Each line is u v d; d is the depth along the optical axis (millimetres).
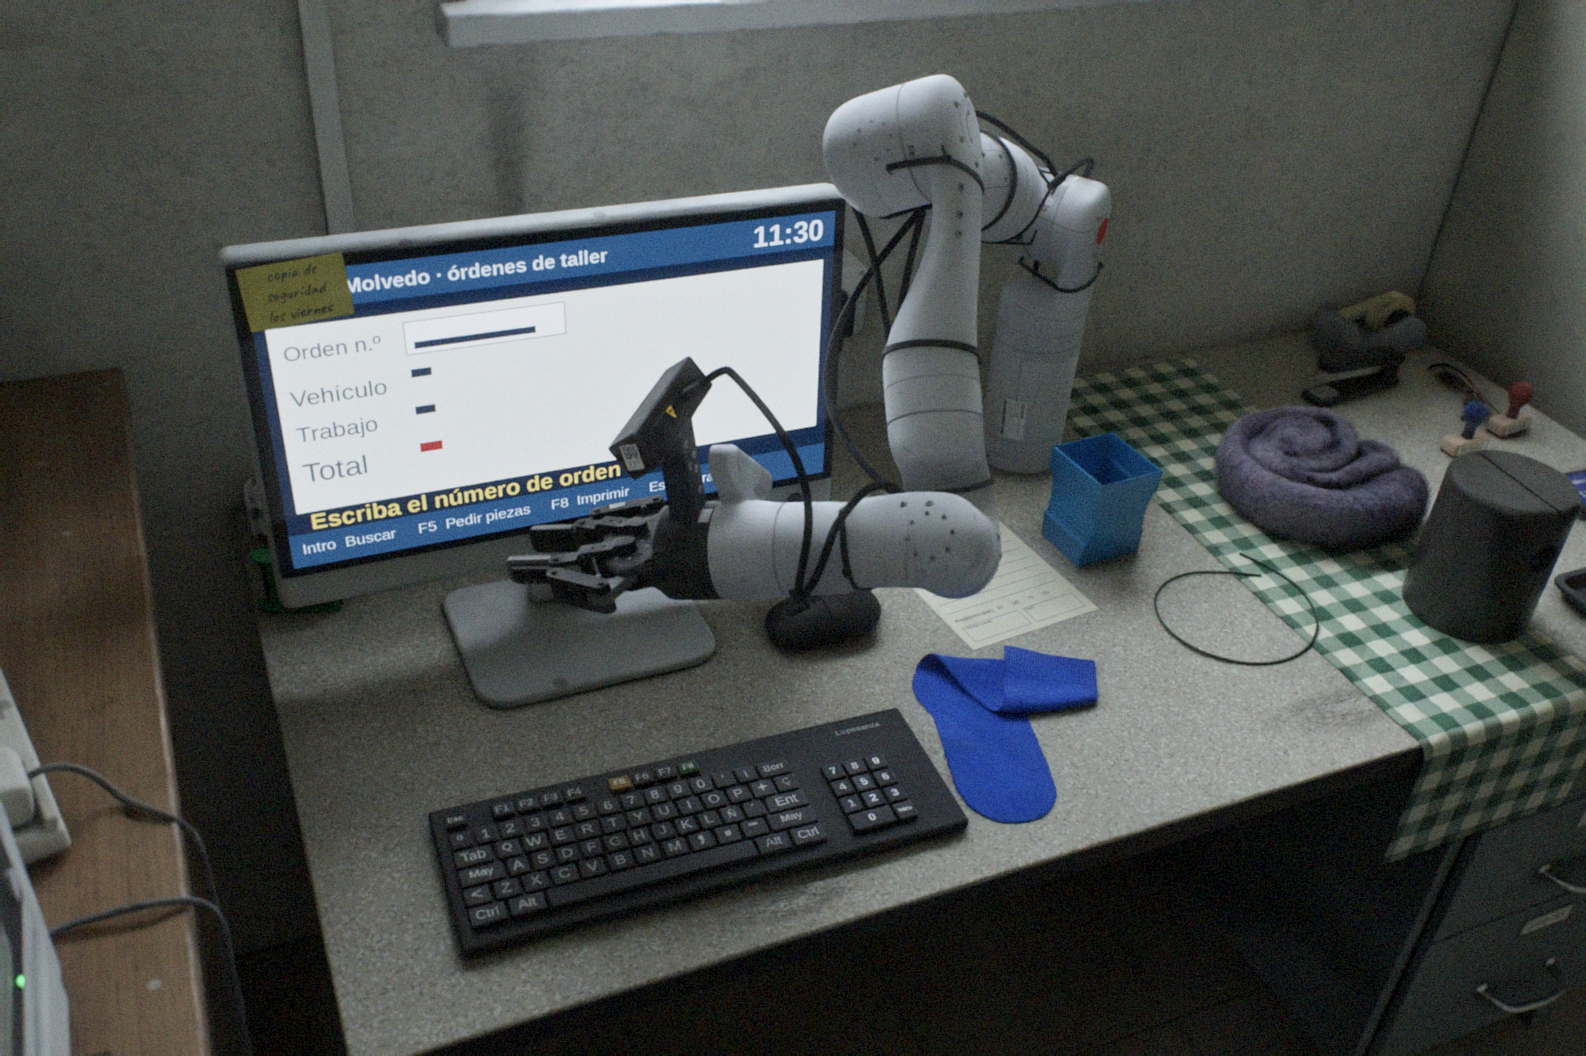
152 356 1362
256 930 1817
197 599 1524
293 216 1342
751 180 1511
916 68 1516
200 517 1473
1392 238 1945
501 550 1269
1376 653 1395
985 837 1170
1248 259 1860
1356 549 1536
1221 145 1737
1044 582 1457
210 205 1307
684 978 1049
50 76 1198
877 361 1710
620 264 1175
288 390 1116
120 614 1055
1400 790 1564
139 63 1219
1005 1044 1872
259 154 1299
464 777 1189
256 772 1680
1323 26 1699
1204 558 1509
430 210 1391
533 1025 1009
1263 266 1877
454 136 1361
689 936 1071
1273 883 1798
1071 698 1300
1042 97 1598
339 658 1298
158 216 1294
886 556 1020
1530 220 1826
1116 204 1723
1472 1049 1910
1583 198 1752
